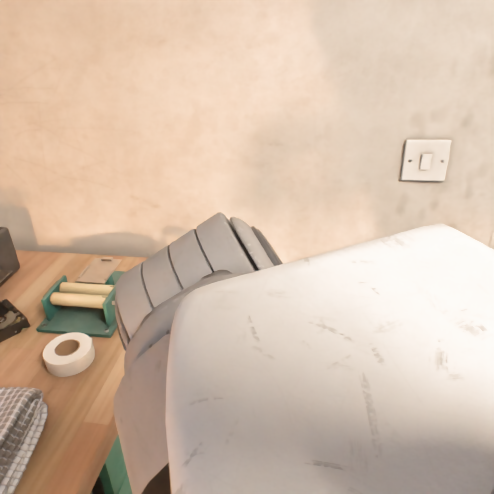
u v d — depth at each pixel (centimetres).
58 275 108.4
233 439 12.4
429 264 19.4
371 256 20.2
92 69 96.3
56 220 117.2
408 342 15.3
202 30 88.8
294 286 18.5
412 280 18.4
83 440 68.2
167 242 114.5
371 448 12.0
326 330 16.1
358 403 13.2
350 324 16.3
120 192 109.8
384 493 10.9
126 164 105.9
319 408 13.1
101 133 103.1
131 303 27.7
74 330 89.3
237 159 100.5
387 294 17.7
